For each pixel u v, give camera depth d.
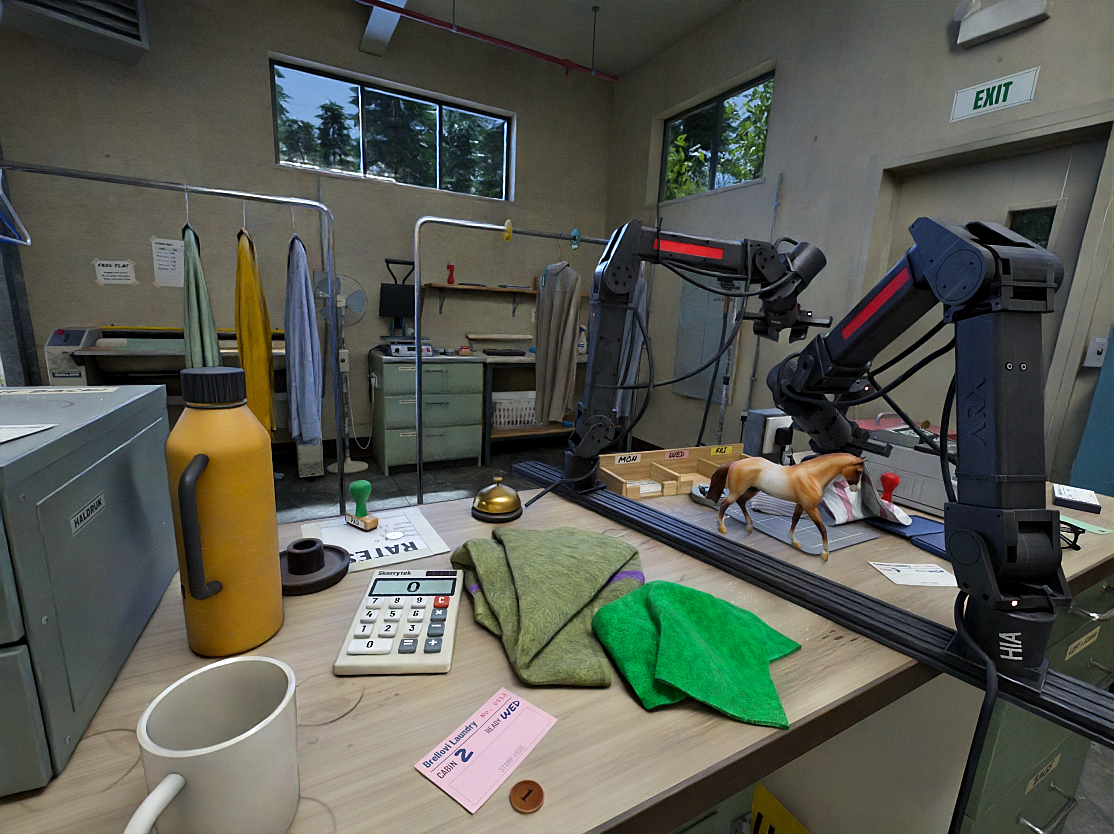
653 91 4.092
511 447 4.651
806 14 2.914
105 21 2.590
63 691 0.355
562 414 2.386
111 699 0.418
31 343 3.079
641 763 0.382
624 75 4.406
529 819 0.336
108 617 0.424
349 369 3.982
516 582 0.525
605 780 0.367
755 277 0.862
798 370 0.749
